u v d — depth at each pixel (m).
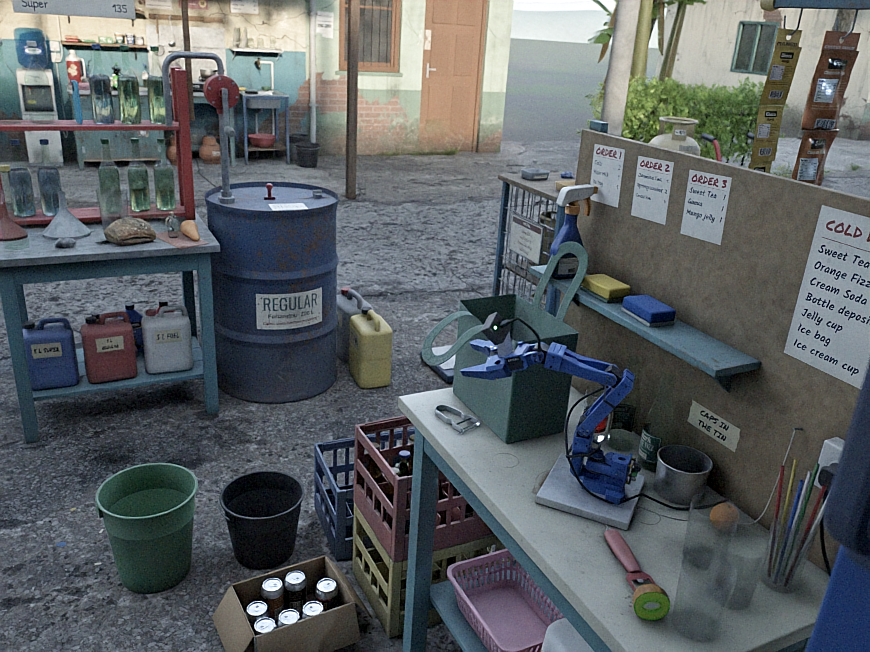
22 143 7.736
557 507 1.393
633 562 1.246
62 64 7.638
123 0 2.888
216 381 3.188
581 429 1.384
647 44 10.095
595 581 1.220
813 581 1.254
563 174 3.667
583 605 1.176
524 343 1.519
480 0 9.458
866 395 0.490
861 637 0.575
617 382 1.343
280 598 2.117
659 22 10.101
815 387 1.250
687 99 9.268
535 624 1.877
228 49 8.282
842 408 1.210
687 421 1.528
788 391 1.299
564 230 1.688
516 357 1.368
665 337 1.422
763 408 1.352
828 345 1.219
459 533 2.083
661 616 1.142
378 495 2.048
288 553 2.383
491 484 1.459
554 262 1.694
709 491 1.483
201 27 8.080
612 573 1.241
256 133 8.724
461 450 1.568
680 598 1.196
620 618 1.147
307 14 8.520
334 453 2.595
